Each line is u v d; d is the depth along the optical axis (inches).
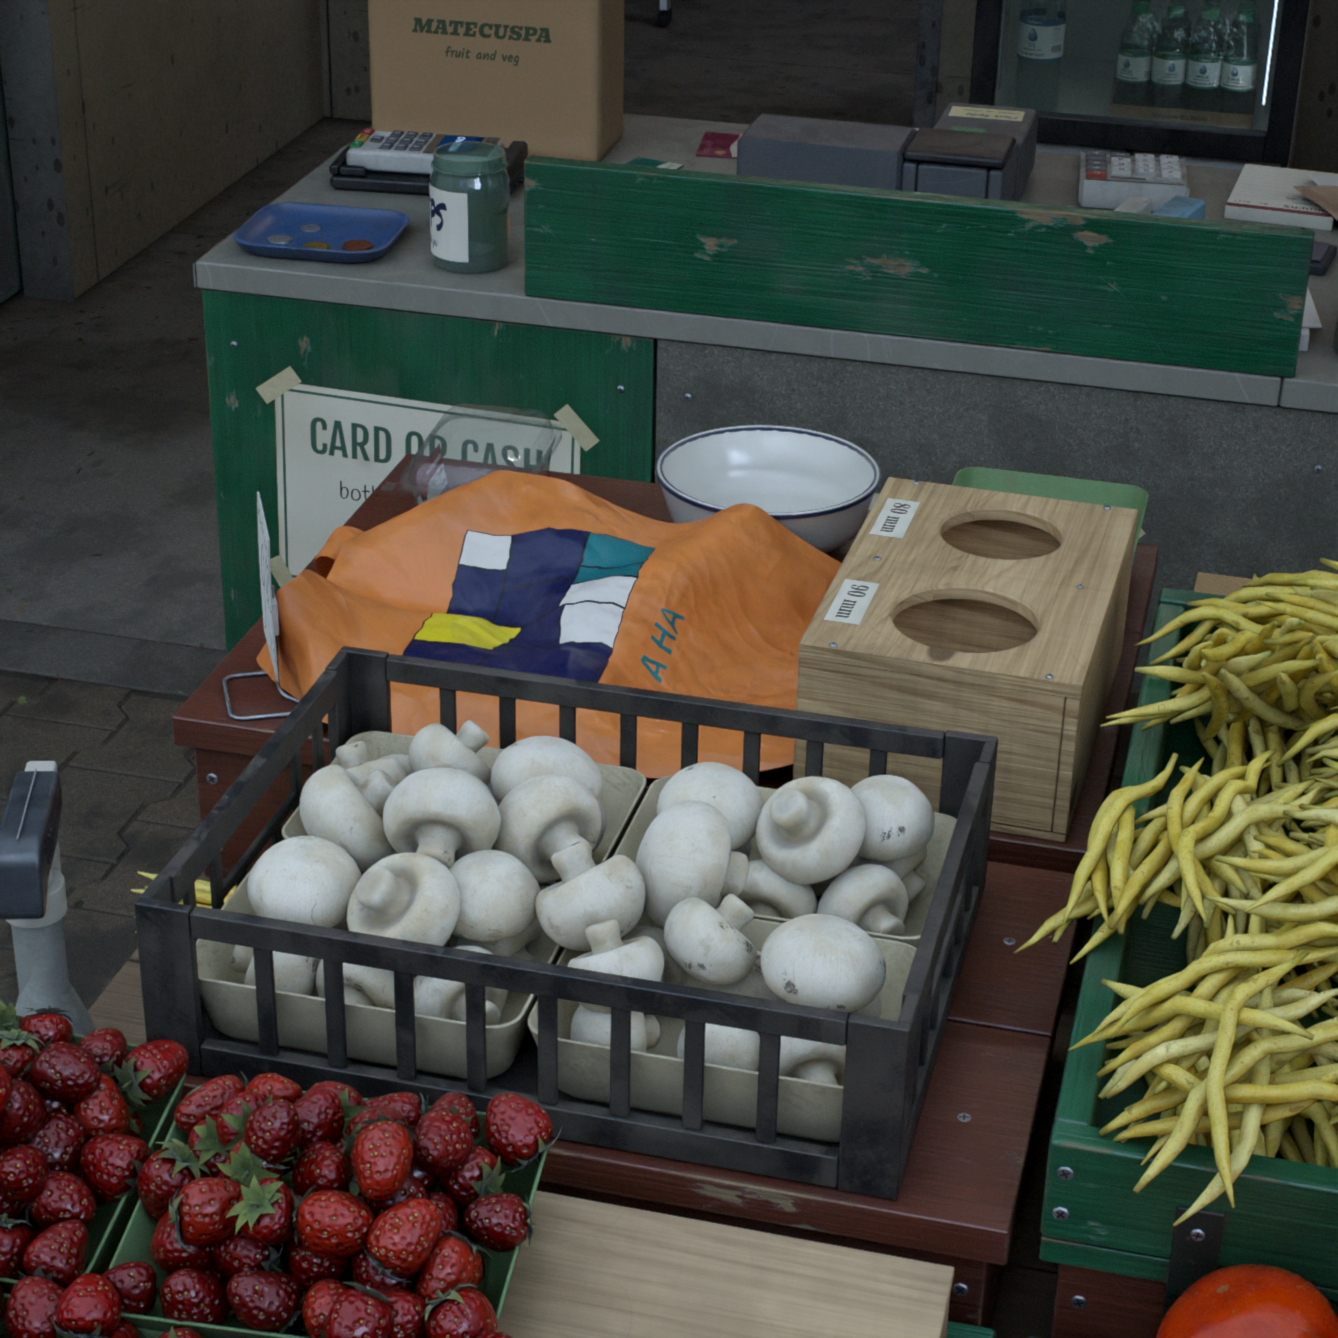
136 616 146.42
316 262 95.38
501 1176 47.55
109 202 194.57
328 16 230.03
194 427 170.67
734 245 89.77
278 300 95.33
